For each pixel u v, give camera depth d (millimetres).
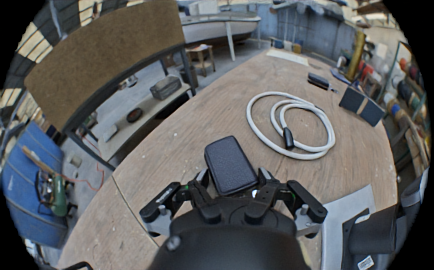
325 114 215
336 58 3142
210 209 69
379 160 106
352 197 96
